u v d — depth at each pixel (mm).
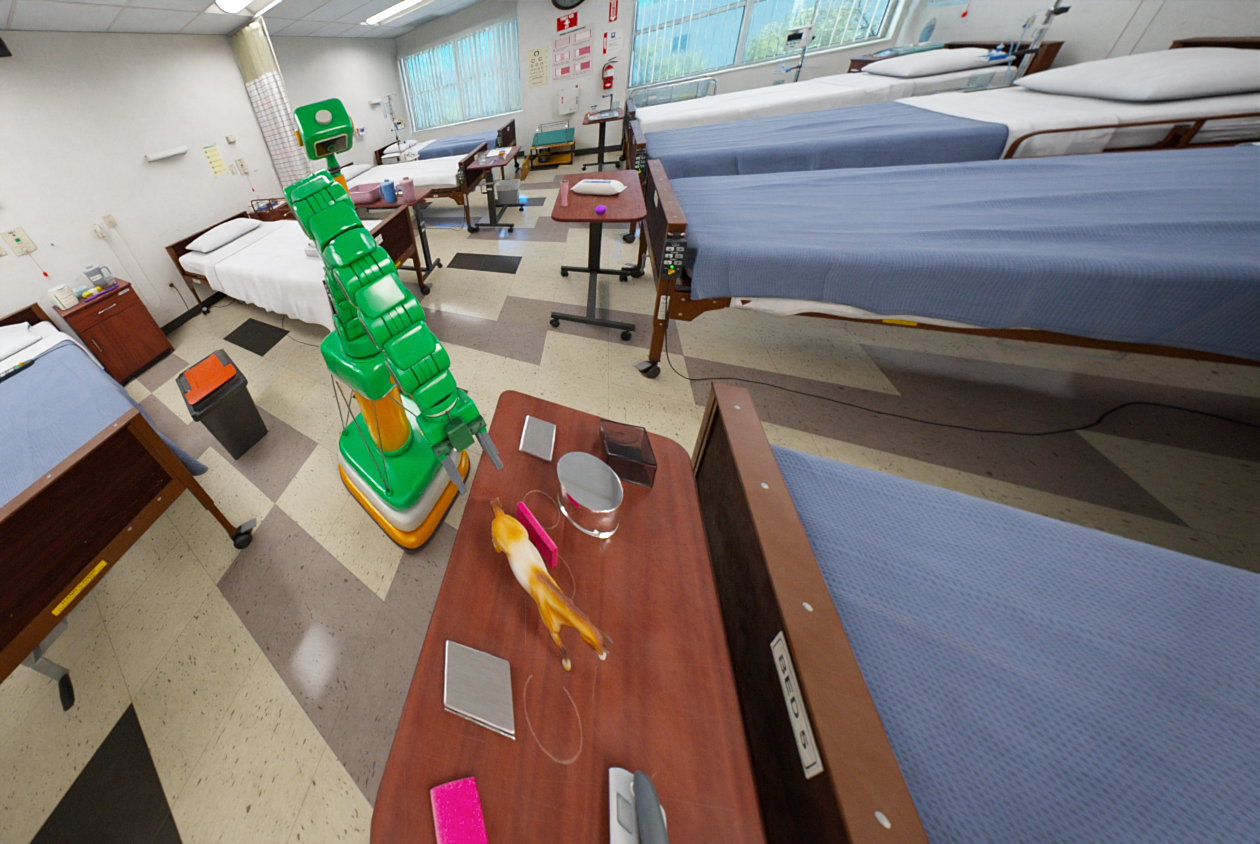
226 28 3235
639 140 2288
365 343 951
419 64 6022
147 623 1153
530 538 587
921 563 483
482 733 425
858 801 305
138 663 1065
